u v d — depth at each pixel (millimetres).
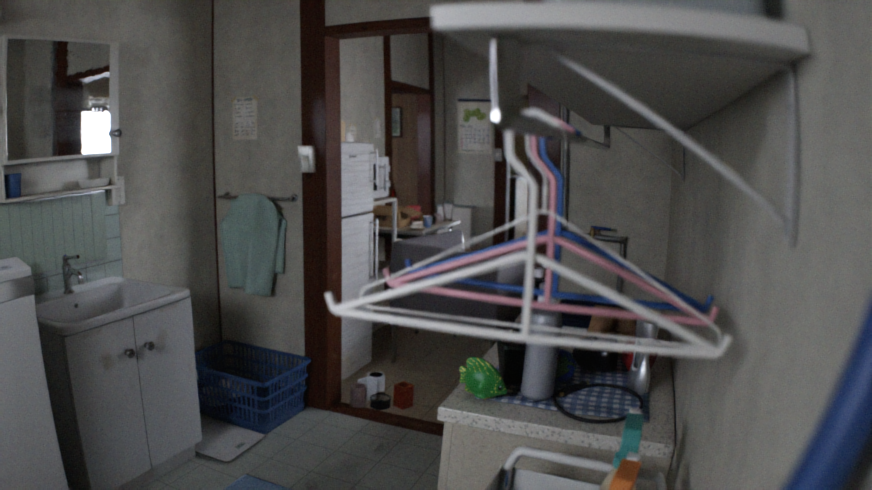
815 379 226
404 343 3777
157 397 2088
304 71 2524
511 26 339
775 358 322
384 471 2255
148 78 2458
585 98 753
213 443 2455
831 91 206
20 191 1901
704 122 832
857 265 180
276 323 2892
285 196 2719
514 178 6891
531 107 2037
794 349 277
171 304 2108
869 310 127
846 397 131
